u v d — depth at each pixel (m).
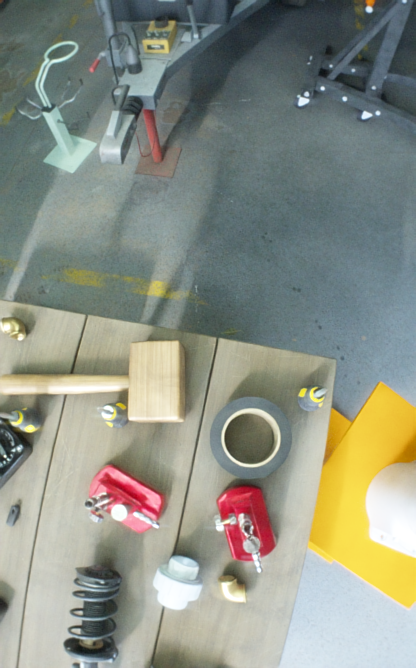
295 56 1.885
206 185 1.635
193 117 1.752
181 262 1.538
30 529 0.545
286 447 0.527
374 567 0.648
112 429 0.586
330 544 0.664
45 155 1.720
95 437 0.583
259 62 1.869
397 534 0.585
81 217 1.610
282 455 0.525
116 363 0.614
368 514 0.675
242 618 0.505
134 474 0.568
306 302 1.482
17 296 1.520
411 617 1.150
